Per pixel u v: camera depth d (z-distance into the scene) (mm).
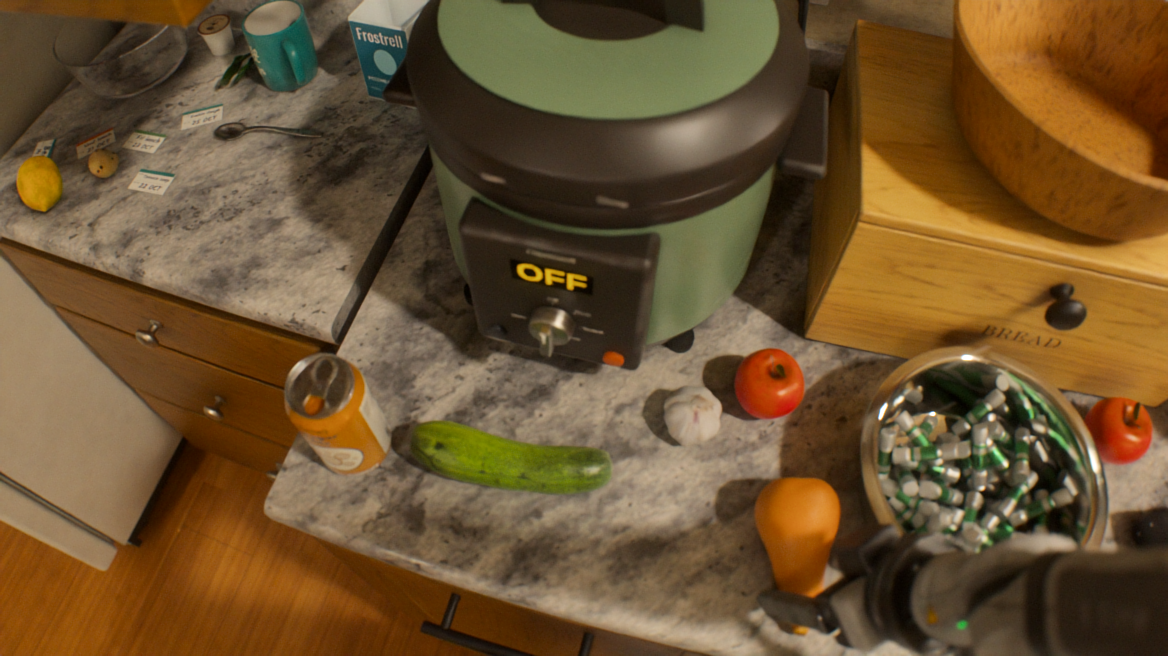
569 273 517
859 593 378
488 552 558
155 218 810
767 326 676
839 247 575
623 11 511
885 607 348
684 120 455
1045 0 563
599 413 632
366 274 764
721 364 654
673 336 633
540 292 548
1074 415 507
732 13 512
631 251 495
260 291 735
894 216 513
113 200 834
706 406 578
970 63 474
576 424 626
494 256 530
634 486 587
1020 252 493
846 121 645
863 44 644
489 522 574
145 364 1059
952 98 547
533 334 570
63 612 1322
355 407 527
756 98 471
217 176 848
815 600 419
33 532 1091
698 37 492
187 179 848
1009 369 541
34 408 1074
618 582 536
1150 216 414
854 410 614
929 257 530
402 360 676
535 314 560
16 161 897
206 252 773
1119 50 549
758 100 472
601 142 454
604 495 584
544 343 550
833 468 581
